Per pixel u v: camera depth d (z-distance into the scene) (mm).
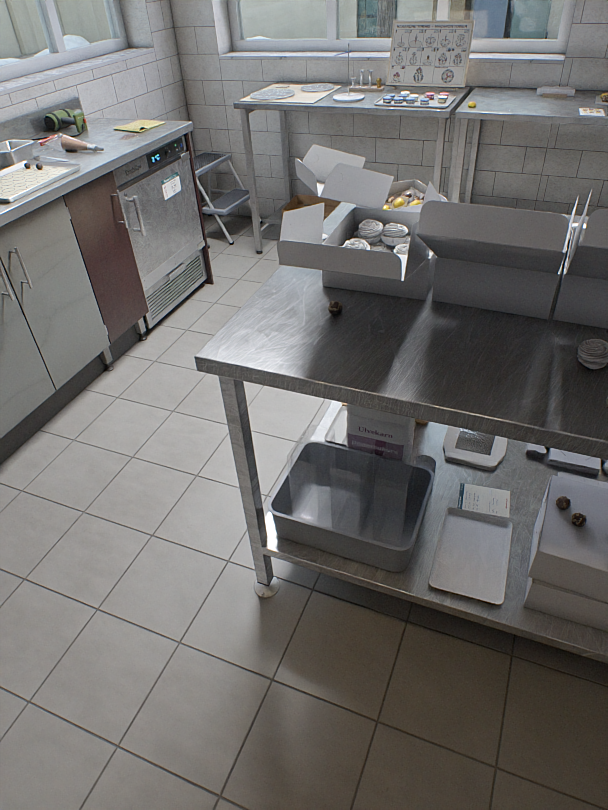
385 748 1385
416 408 1019
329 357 1134
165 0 3389
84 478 2159
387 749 1383
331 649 1589
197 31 3476
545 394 1011
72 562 1861
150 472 2167
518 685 1485
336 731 1421
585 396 1001
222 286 3322
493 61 2988
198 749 1404
